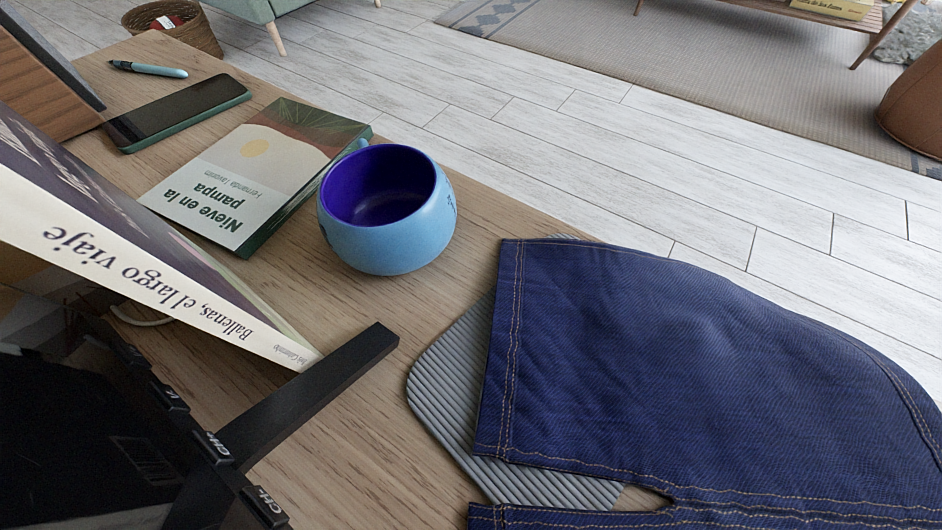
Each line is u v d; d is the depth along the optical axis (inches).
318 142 12.96
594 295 9.51
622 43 63.30
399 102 53.42
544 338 8.68
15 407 3.48
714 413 7.84
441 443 7.59
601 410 7.83
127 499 3.46
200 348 8.99
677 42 63.46
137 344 9.06
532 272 9.87
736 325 8.97
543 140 47.91
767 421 7.73
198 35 55.91
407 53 62.31
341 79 57.44
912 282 34.60
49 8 76.38
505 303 9.14
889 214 39.77
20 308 5.14
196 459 4.91
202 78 16.70
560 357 8.47
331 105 53.13
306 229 11.24
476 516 6.81
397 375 8.56
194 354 8.90
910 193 41.68
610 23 68.12
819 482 7.09
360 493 7.19
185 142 13.88
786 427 7.67
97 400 4.52
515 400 7.83
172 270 4.11
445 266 10.38
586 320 9.08
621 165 44.81
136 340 9.12
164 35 19.44
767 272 35.42
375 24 69.34
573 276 9.85
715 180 43.13
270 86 16.21
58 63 12.69
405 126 49.93
